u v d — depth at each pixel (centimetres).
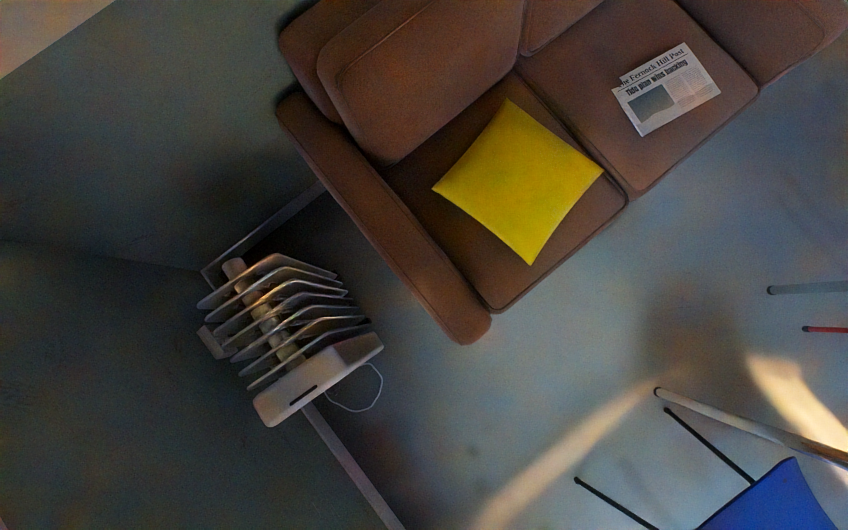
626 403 134.9
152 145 78.5
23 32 50.7
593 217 99.7
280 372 82.1
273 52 79.8
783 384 135.2
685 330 138.0
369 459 133.2
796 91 149.7
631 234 142.8
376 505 124.0
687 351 137.0
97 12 54.3
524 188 89.7
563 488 131.4
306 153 86.5
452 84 86.7
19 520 46.8
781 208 143.6
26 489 49.5
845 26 89.8
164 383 82.9
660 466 132.0
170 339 94.8
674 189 144.9
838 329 126.1
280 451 101.6
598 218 100.0
